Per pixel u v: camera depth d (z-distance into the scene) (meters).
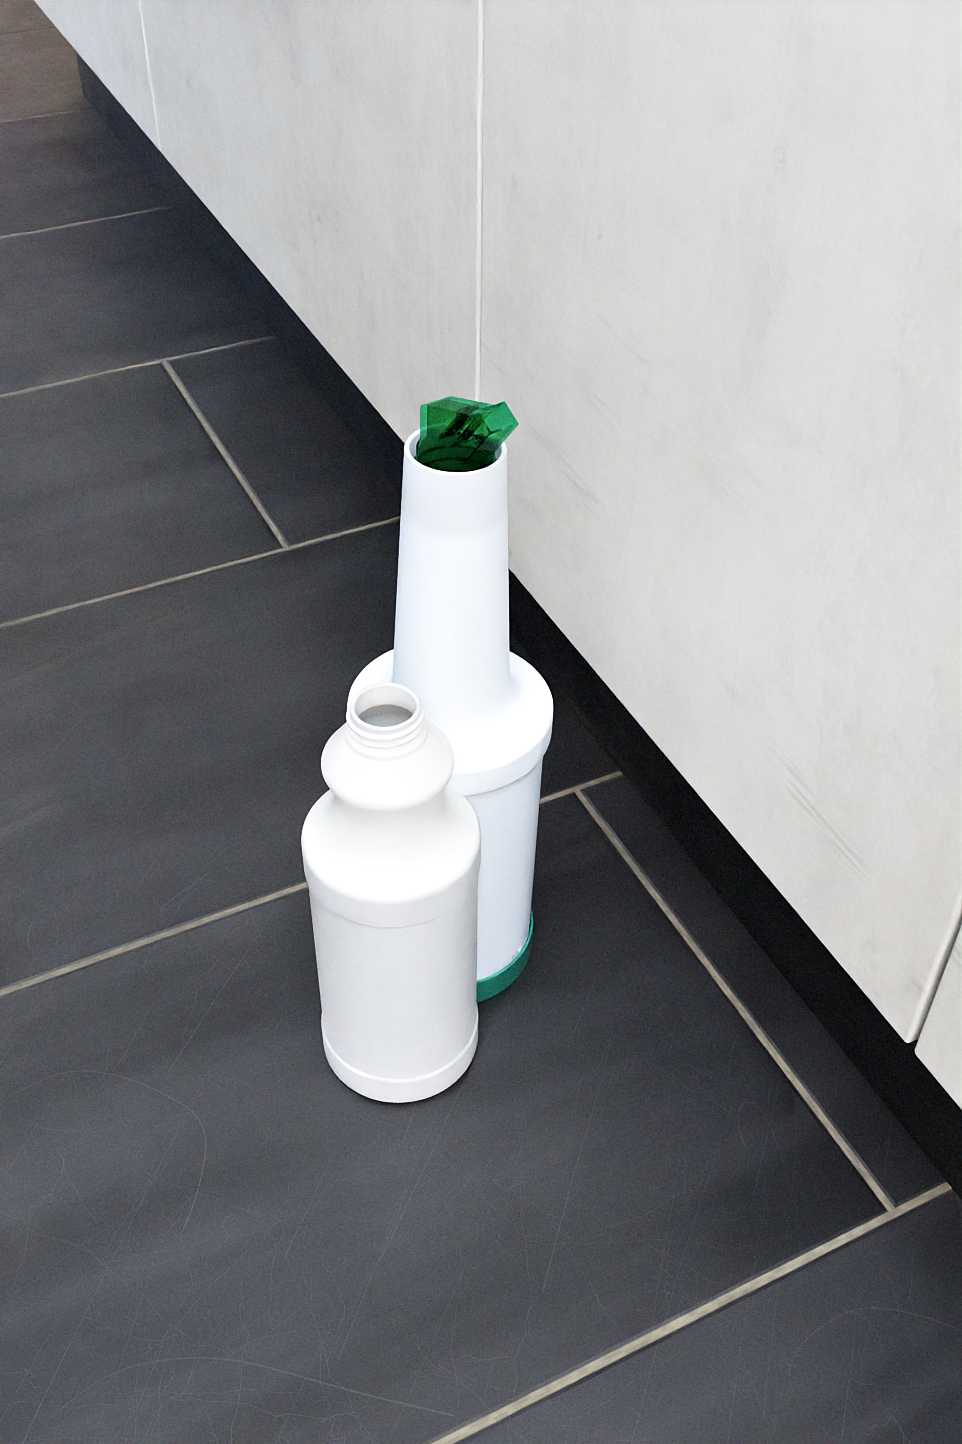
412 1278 0.639
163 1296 0.632
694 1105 0.705
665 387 0.568
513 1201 0.667
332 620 0.981
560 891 0.805
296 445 1.143
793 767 0.566
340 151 0.814
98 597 0.997
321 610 0.989
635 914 0.793
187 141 1.104
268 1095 0.707
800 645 0.535
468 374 0.743
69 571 1.018
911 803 0.501
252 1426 0.592
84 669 0.941
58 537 1.048
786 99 0.449
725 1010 0.747
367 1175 0.676
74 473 1.111
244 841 0.830
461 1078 0.715
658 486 0.597
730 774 0.615
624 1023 0.740
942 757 0.477
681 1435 0.591
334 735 0.597
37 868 0.814
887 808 0.516
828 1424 0.595
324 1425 0.592
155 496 1.088
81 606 0.989
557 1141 0.690
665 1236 0.655
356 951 0.626
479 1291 0.635
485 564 0.591
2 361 1.237
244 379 1.219
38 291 1.334
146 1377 0.606
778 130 0.457
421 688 0.630
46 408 1.181
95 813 0.846
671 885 0.809
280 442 1.146
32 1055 0.722
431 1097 0.707
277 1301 0.631
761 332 0.498
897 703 0.491
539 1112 0.701
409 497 0.578
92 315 1.300
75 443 1.142
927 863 0.503
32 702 0.917
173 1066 0.719
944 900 0.501
